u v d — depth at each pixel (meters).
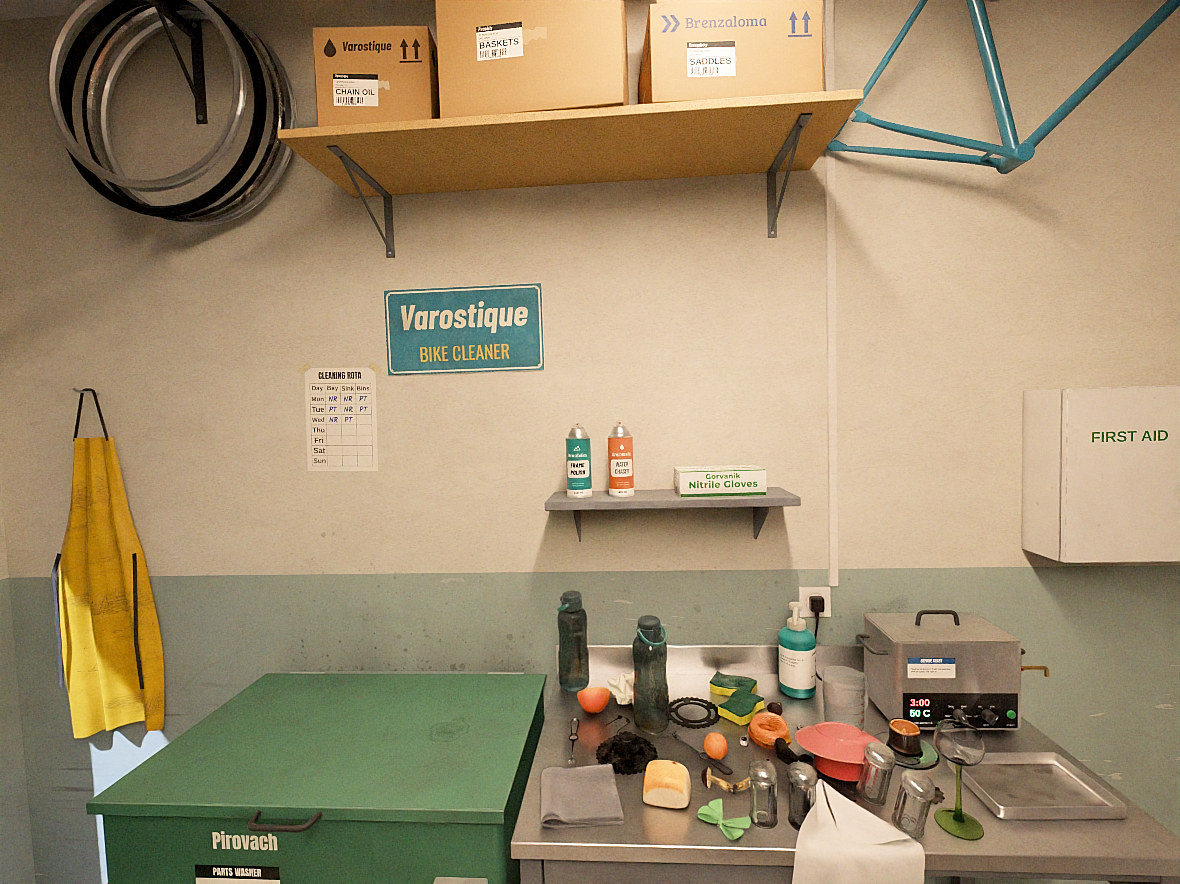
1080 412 1.242
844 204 1.389
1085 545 1.257
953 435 1.401
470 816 0.959
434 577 1.516
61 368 1.559
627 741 1.113
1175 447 1.232
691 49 1.092
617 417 1.458
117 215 1.523
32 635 1.610
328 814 0.977
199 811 0.995
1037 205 1.358
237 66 1.311
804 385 1.420
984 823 0.916
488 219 1.453
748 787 1.021
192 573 1.565
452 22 1.126
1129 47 1.221
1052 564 1.402
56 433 1.571
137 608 1.528
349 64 1.183
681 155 1.287
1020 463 1.394
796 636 1.322
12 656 1.609
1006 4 1.338
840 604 1.443
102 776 1.619
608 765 1.076
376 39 1.181
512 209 1.447
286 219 1.491
